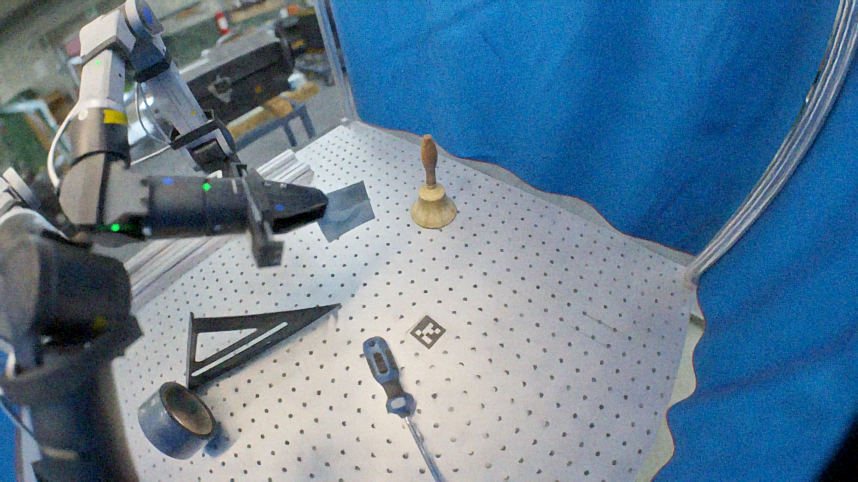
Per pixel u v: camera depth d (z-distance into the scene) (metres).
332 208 0.315
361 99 0.696
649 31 0.206
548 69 0.331
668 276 0.257
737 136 0.155
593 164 0.361
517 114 0.424
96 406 0.058
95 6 2.228
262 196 0.236
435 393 0.243
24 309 0.050
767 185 0.119
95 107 0.151
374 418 0.229
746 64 0.117
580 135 0.345
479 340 0.283
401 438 0.207
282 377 0.276
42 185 1.271
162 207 0.168
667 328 0.207
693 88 0.178
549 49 0.314
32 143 1.876
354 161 0.619
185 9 3.228
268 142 2.370
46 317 0.058
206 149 0.441
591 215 1.171
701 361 0.144
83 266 0.091
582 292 0.292
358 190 0.319
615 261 0.309
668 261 0.273
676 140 0.218
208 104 1.086
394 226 0.454
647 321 0.227
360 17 0.522
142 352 0.294
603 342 0.232
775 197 0.114
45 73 1.984
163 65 0.306
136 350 0.296
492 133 0.483
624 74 0.258
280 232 0.241
